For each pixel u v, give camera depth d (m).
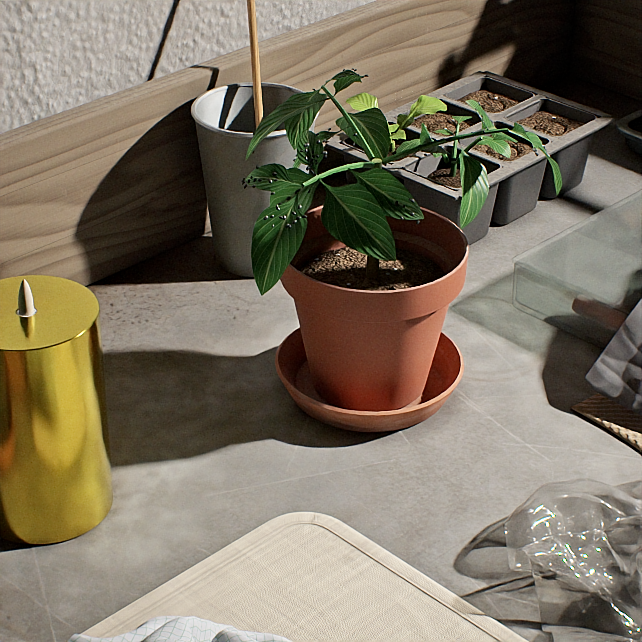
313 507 0.897
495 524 0.886
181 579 0.841
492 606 0.830
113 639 0.743
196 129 1.077
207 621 0.773
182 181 1.124
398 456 0.939
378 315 0.906
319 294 0.910
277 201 0.894
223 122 1.111
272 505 0.899
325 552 0.860
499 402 0.987
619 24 1.353
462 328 1.059
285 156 1.056
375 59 1.221
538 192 1.190
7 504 0.855
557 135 1.199
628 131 1.268
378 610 0.822
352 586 0.837
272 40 1.149
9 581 0.842
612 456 0.941
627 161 1.272
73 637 0.738
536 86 1.387
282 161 1.057
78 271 1.086
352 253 0.981
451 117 1.223
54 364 0.810
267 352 1.032
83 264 1.087
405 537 0.876
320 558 0.856
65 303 0.839
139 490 0.909
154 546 0.867
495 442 0.951
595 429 0.963
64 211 1.056
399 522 0.887
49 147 1.026
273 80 1.150
